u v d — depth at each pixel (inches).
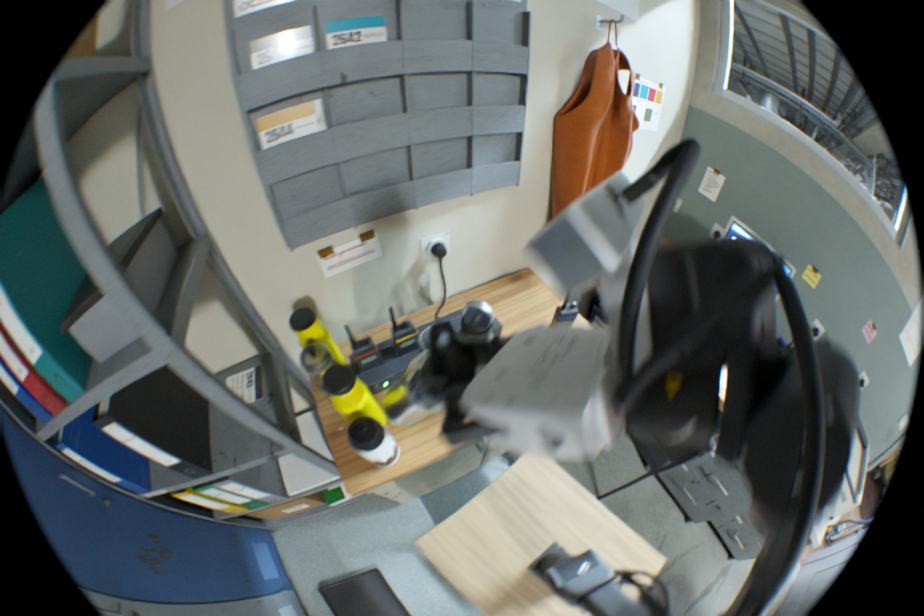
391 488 28.64
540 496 19.16
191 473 15.41
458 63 16.29
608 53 17.38
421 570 35.72
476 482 47.38
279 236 20.40
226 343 23.55
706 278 3.40
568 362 6.53
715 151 31.91
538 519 17.86
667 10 15.56
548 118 24.51
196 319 19.98
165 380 15.81
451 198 25.26
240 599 16.54
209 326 21.27
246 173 15.60
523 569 15.09
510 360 8.05
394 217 25.03
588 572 10.49
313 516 41.28
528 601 13.09
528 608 12.64
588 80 21.30
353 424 18.11
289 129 14.93
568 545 16.04
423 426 24.76
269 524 35.30
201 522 20.86
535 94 21.87
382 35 12.95
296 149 15.76
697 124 32.32
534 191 31.01
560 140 25.76
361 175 20.51
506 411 6.44
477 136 22.73
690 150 2.86
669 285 3.92
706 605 18.10
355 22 11.48
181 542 14.86
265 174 15.69
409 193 22.87
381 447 18.47
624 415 5.04
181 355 9.59
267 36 9.38
